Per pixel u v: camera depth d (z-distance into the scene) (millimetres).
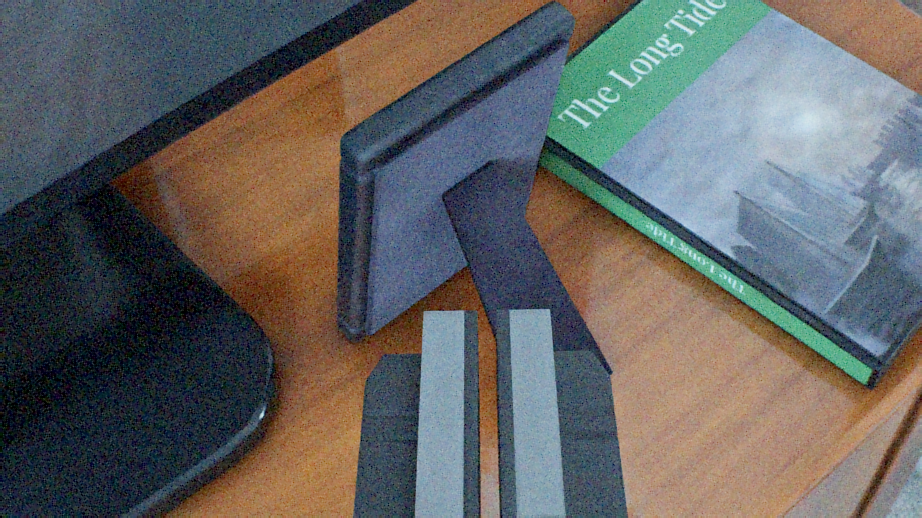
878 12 594
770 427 463
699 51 559
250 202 531
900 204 506
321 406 473
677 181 515
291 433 466
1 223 429
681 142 527
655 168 519
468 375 149
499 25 590
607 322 492
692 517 443
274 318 496
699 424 465
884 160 520
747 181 514
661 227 504
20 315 482
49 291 489
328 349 488
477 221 438
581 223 521
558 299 461
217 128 556
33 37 388
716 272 496
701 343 486
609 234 517
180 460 444
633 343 487
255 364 468
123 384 463
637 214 510
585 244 515
